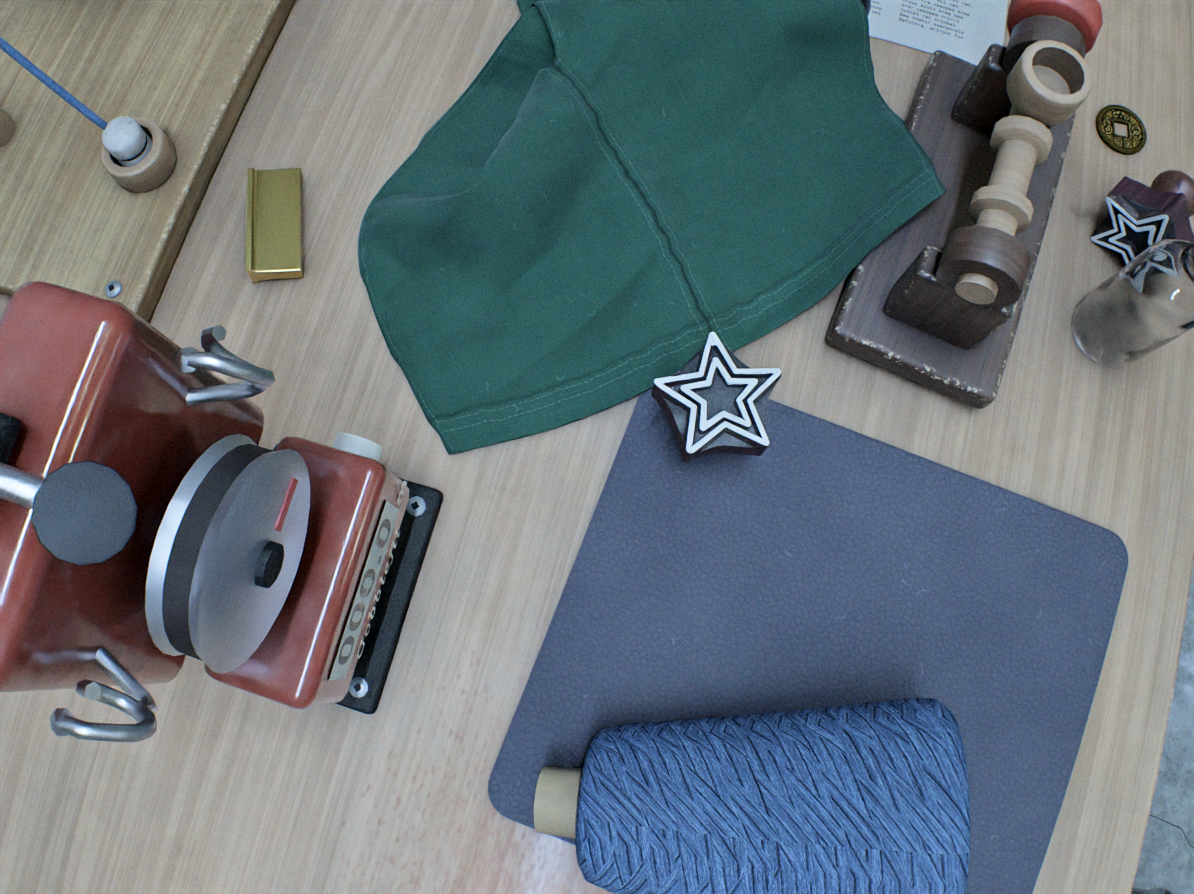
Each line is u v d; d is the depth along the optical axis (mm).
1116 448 395
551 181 397
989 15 451
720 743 308
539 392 402
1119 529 386
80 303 204
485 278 410
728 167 426
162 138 399
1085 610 374
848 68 431
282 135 438
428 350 407
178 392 237
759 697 369
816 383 404
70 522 158
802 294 408
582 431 400
